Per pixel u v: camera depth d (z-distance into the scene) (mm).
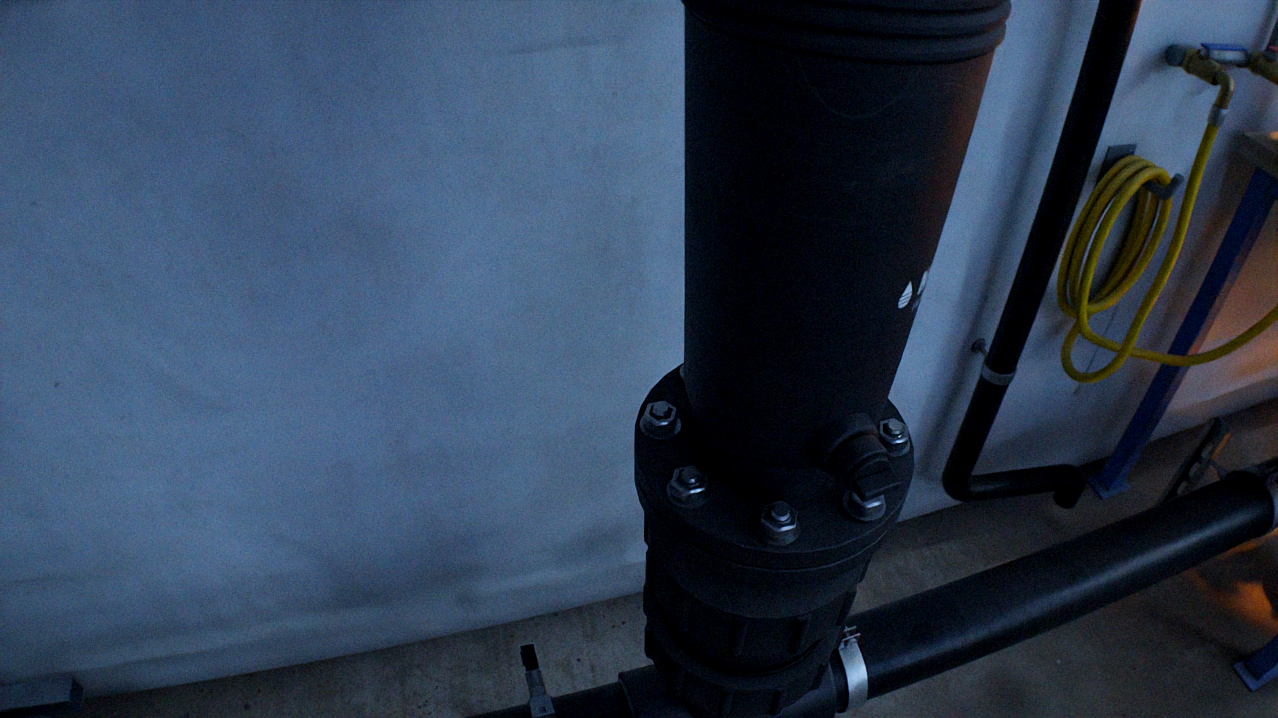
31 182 653
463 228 847
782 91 360
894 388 1254
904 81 345
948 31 330
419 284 874
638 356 1044
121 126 655
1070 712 1219
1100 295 1218
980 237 1094
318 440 971
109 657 1119
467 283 893
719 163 411
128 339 795
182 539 1006
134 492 929
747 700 715
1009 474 1404
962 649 942
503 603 1315
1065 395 1442
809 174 383
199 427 900
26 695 698
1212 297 1250
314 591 1156
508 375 998
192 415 886
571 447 1117
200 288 788
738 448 538
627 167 860
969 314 1195
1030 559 1024
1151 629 1334
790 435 509
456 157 792
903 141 368
